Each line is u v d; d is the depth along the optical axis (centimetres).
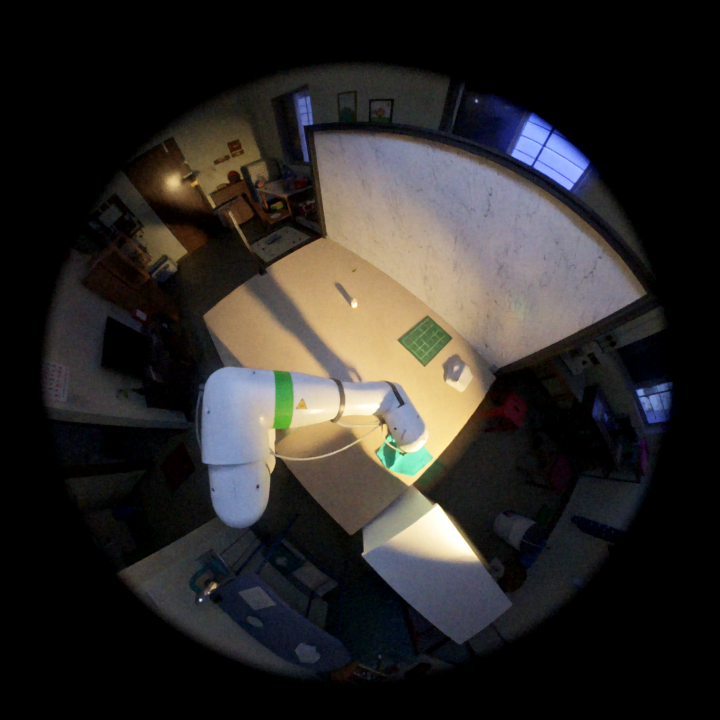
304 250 119.9
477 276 62.2
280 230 172.6
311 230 184.6
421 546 46.5
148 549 79.3
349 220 93.6
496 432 143.4
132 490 104.5
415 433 40.4
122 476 85.7
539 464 124.4
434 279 83.2
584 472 106.2
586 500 82.4
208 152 118.1
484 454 137.4
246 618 35.6
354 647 37.9
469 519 118.1
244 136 129.0
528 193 25.0
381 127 32.7
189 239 218.7
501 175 26.6
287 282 108.5
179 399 125.2
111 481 73.5
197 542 62.8
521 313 55.5
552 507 110.2
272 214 198.0
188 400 136.1
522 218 32.1
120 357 77.2
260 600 42.2
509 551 100.4
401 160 43.2
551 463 95.2
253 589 44.4
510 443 139.1
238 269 213.9
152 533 96.1
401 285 106.9
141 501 108.2
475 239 50.9
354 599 79.3
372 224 84.1
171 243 195.9
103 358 60.4
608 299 22.9
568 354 79.8
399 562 44.6
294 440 78.1
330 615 70.2
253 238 241.2
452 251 63.0
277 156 173.5
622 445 60.6
